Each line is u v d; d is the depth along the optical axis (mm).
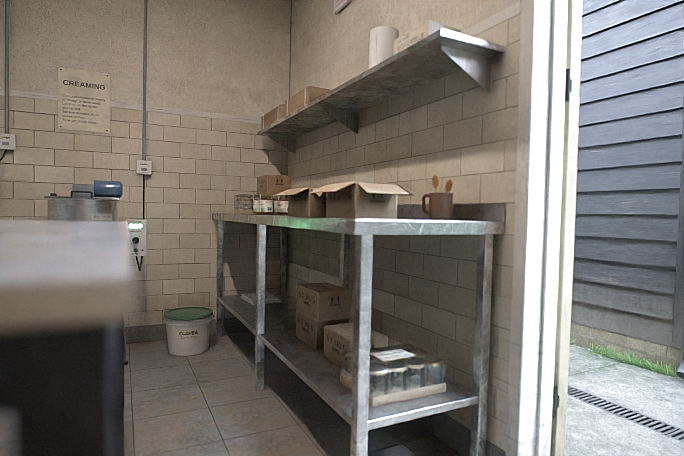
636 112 2578
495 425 1407
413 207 1783
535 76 1288
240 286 3060
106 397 251
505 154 1375
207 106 2912
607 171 2746
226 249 3005
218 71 2935
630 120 2618
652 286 2499
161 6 2756
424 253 1744
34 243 459
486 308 1384
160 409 1848
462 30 1557
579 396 2076
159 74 2769
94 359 247
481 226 1330
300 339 1986
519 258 1322
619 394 2103
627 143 2637
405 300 1860
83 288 235
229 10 2950
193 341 2547
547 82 1312
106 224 1069
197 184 2899
